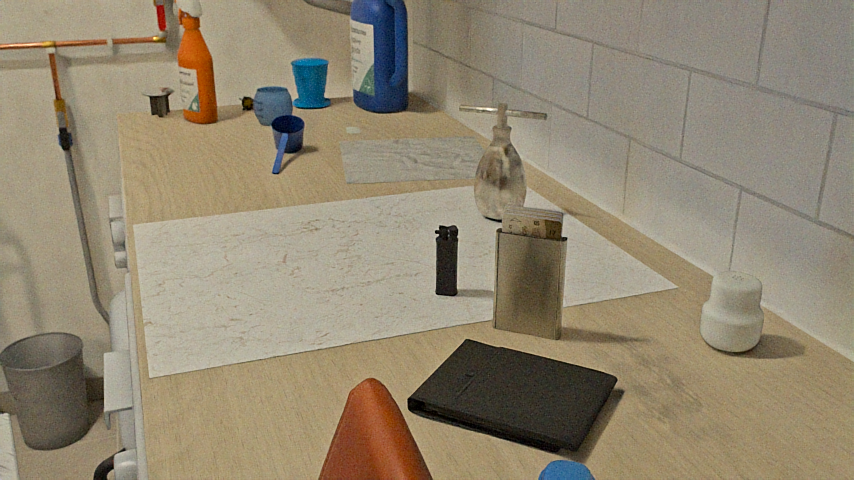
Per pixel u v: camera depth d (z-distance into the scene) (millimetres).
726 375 697
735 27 811
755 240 823
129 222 1028
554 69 1160
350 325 777
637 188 1005
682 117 906
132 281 869
